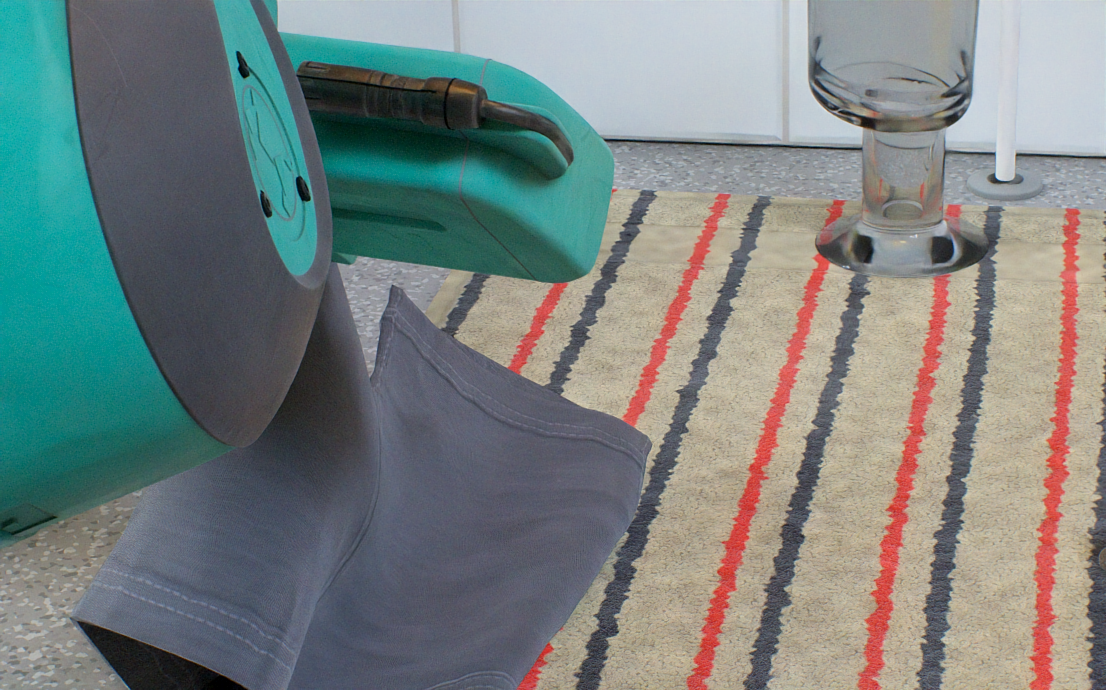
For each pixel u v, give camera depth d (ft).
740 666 2.552
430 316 3.340
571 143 2.002
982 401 3.060
